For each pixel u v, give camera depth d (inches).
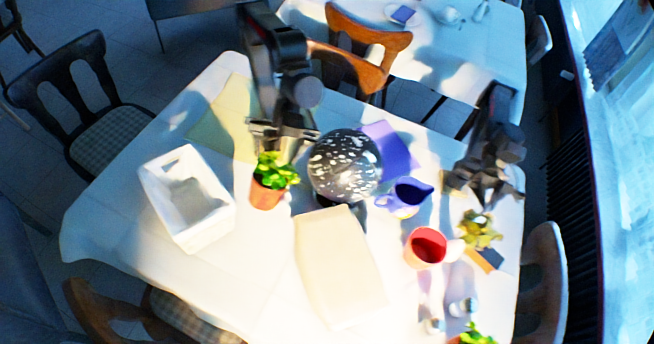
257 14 26.51
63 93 46.63
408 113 90.09
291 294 31.04
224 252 32.48
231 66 48.18
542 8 122.68
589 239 52.85
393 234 36.11
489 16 69.56
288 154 40.34
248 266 32.01
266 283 31.31
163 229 32.92
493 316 32.15
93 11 99.89
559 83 87.63
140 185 35.31
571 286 52.01
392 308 31.51
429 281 33.55
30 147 68.09
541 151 89.25
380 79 48.10
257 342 29.63
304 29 66.29
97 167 47.42
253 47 31.08
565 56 88.78
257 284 31.15
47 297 39.80
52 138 70.32
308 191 37.78
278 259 32.81
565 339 48.15
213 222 28.87
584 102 66.84
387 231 36.22
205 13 105.07
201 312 31.51
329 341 29.10
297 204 36.62
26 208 60.05
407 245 32.25
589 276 49.64
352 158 28.90
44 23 94.20
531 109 99.54
